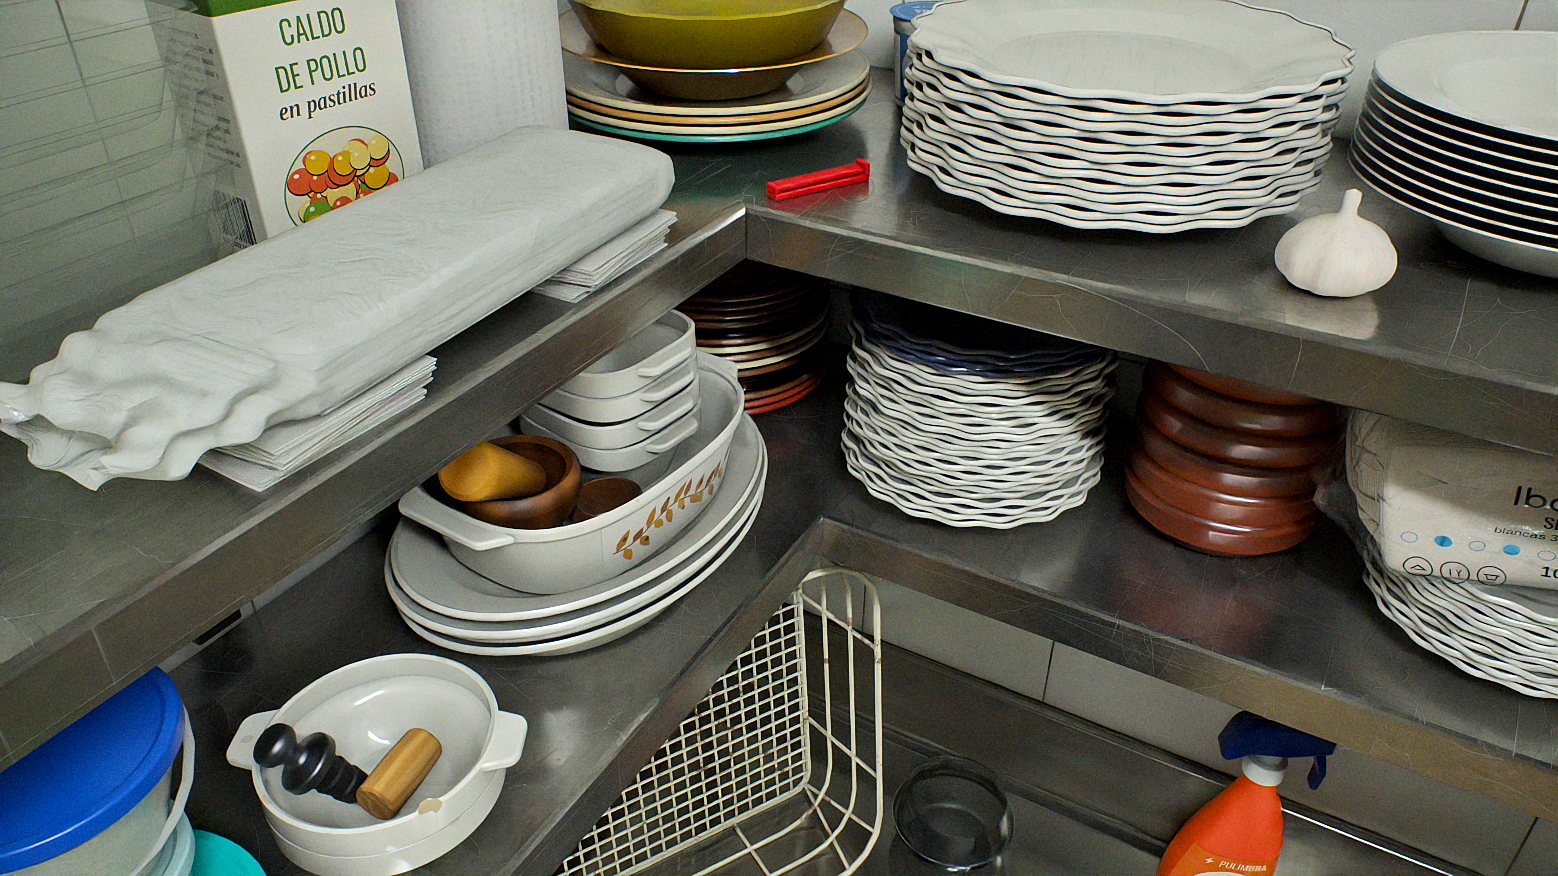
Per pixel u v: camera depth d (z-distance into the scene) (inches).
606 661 28.89
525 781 25.75
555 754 26.39
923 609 47.40
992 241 25.50
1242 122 23.72
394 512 34.06
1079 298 24.00
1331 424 29.60
